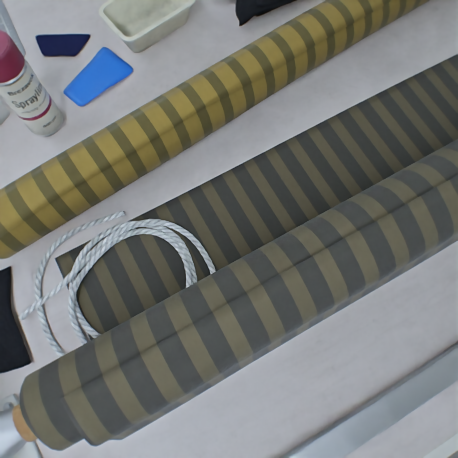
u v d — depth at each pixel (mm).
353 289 480
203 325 445
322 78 773
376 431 570
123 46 796
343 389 607
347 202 515
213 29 809
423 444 583
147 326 454
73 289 634
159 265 663
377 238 478
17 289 652
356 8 702
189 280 639
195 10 823
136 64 784
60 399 420
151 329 449
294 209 692
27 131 740
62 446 436
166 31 786
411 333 631
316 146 729
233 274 472
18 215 591
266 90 695
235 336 449
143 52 792
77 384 430
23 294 650
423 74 775
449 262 665
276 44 675
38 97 650
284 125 743
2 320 625
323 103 757
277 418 595
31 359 620
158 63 784
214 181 708
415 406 579
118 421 432
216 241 675
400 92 762
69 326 635
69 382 432
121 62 782
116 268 661
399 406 580
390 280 592
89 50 794
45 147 730
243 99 677
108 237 668
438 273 659
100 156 614
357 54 790
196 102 644
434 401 601
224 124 703
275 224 684
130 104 757
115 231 670
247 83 664
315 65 728
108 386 427
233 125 743
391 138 733
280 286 459
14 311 642
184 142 666
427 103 755
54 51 789
